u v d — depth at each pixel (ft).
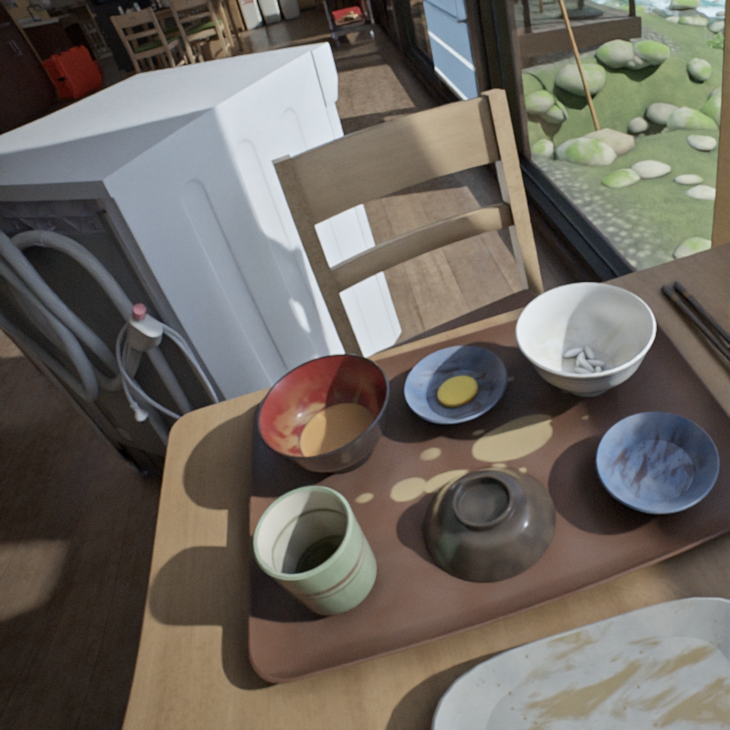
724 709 0.940
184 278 2.769
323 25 21.417
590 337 1.722
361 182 2.989
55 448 4.829
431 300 6.049
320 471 1.377
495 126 3.145
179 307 2.745
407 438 1.577
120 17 15.181
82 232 2.523
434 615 1.167
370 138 2.927
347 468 1.488
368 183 3.013
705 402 1.533
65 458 4.716
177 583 1.276
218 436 1.668
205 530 1.399
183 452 1.625
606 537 1.279
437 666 1.094
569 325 1.732
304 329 3.867
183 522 1.422
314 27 21.397
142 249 2.486
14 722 3.049
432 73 11.835
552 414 1.593
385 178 3.052
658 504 1.287
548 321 1.706
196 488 1.513
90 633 3.406
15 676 3.244
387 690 1.059
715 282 2.004
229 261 3.113
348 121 11.013
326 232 4.077
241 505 1.459
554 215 6.500
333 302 3.093
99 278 2.606
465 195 7.834
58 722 3.013
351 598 1.129
